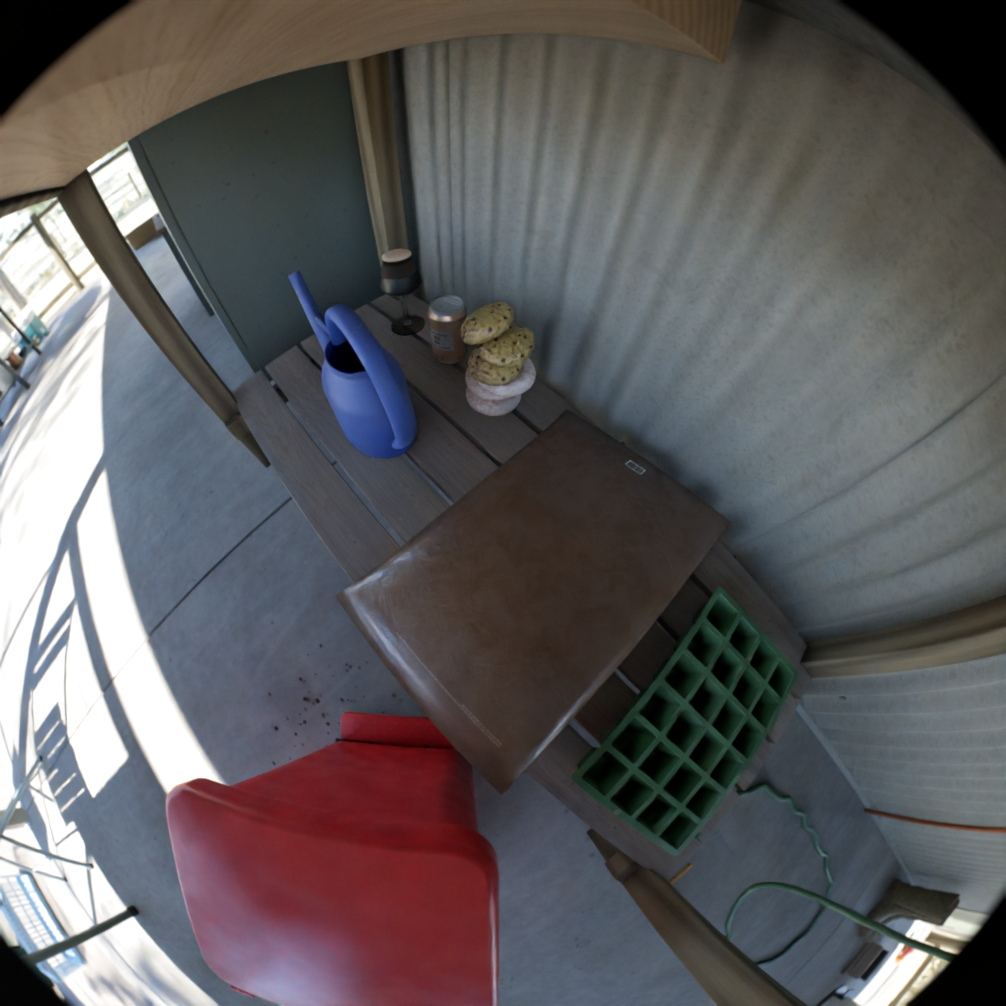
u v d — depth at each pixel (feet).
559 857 1.631
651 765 1.246
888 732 1.153
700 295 1.030
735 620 1.352
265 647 2.061
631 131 0.669
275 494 2.463
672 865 1.061
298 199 1.499
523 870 1.595
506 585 1.305
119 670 1.854
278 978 0.342
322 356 2.042
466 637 1.256
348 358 1.648
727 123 0.433
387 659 1.326
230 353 3.066
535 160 1.004
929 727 0.779
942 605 0.681
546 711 1.126
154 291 0.988
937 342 0.376
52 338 4.073
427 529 1.543
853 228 0.406
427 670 1.250
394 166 1.336
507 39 0.477
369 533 1.622
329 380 1.384
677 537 1.385
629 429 1.908
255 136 0.926
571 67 0.521
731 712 1.272
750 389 1.108
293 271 1.940
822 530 1.172
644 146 0.692
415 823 0.722
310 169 1.359
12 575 1.942
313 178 1.431
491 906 0.554
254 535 2.340
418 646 1.285
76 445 2.660
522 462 1.656
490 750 1.101
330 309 1.124
